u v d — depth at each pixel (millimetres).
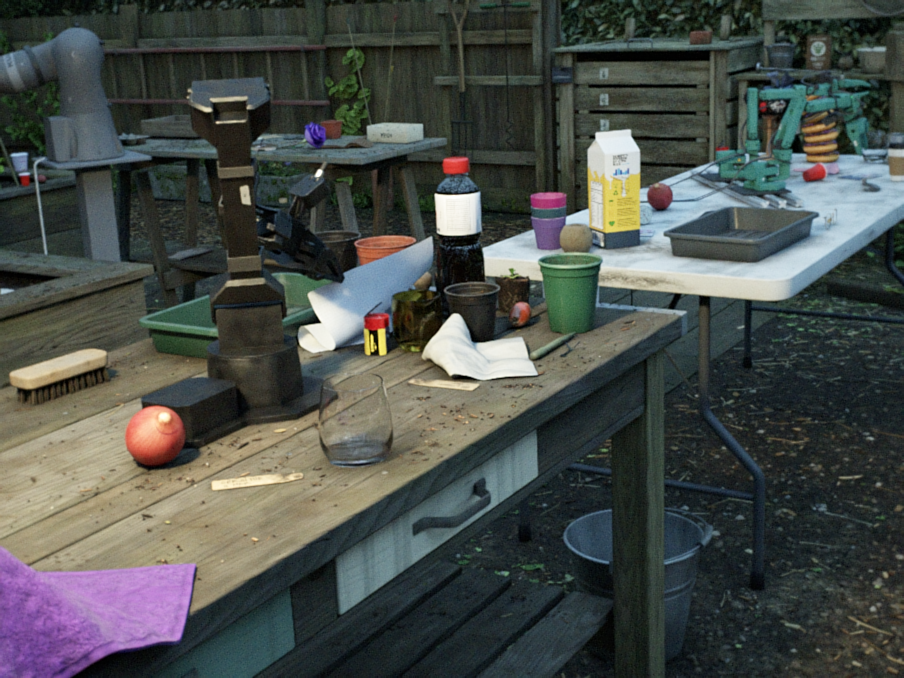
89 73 4410
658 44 7166
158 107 9138
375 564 1504
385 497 1455
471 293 2081
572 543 2711
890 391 4230
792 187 3725
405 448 1596
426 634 2255
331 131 5098
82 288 3424
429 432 1649
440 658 2172
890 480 3507
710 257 2840
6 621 1051
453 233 2145
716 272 2718
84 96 4435
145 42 8977
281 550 1321
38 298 3303
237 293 1731
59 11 11322
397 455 1573
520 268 2942
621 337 2040
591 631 2251
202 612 1211
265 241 1902
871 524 3238
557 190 7570
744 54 6907
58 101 9654
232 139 1592
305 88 8202
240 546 1335
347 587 1460
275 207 8464
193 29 8791
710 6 8301
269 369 1737
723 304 5436
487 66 7659
